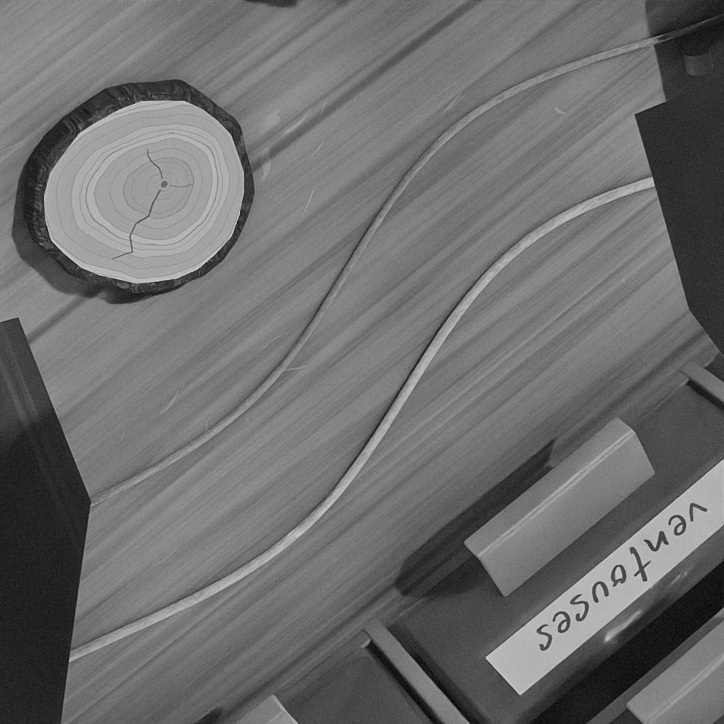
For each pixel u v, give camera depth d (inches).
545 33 17.03
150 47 14.91
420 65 16.46
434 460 19.11
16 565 2.70
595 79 17.64
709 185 2.64
